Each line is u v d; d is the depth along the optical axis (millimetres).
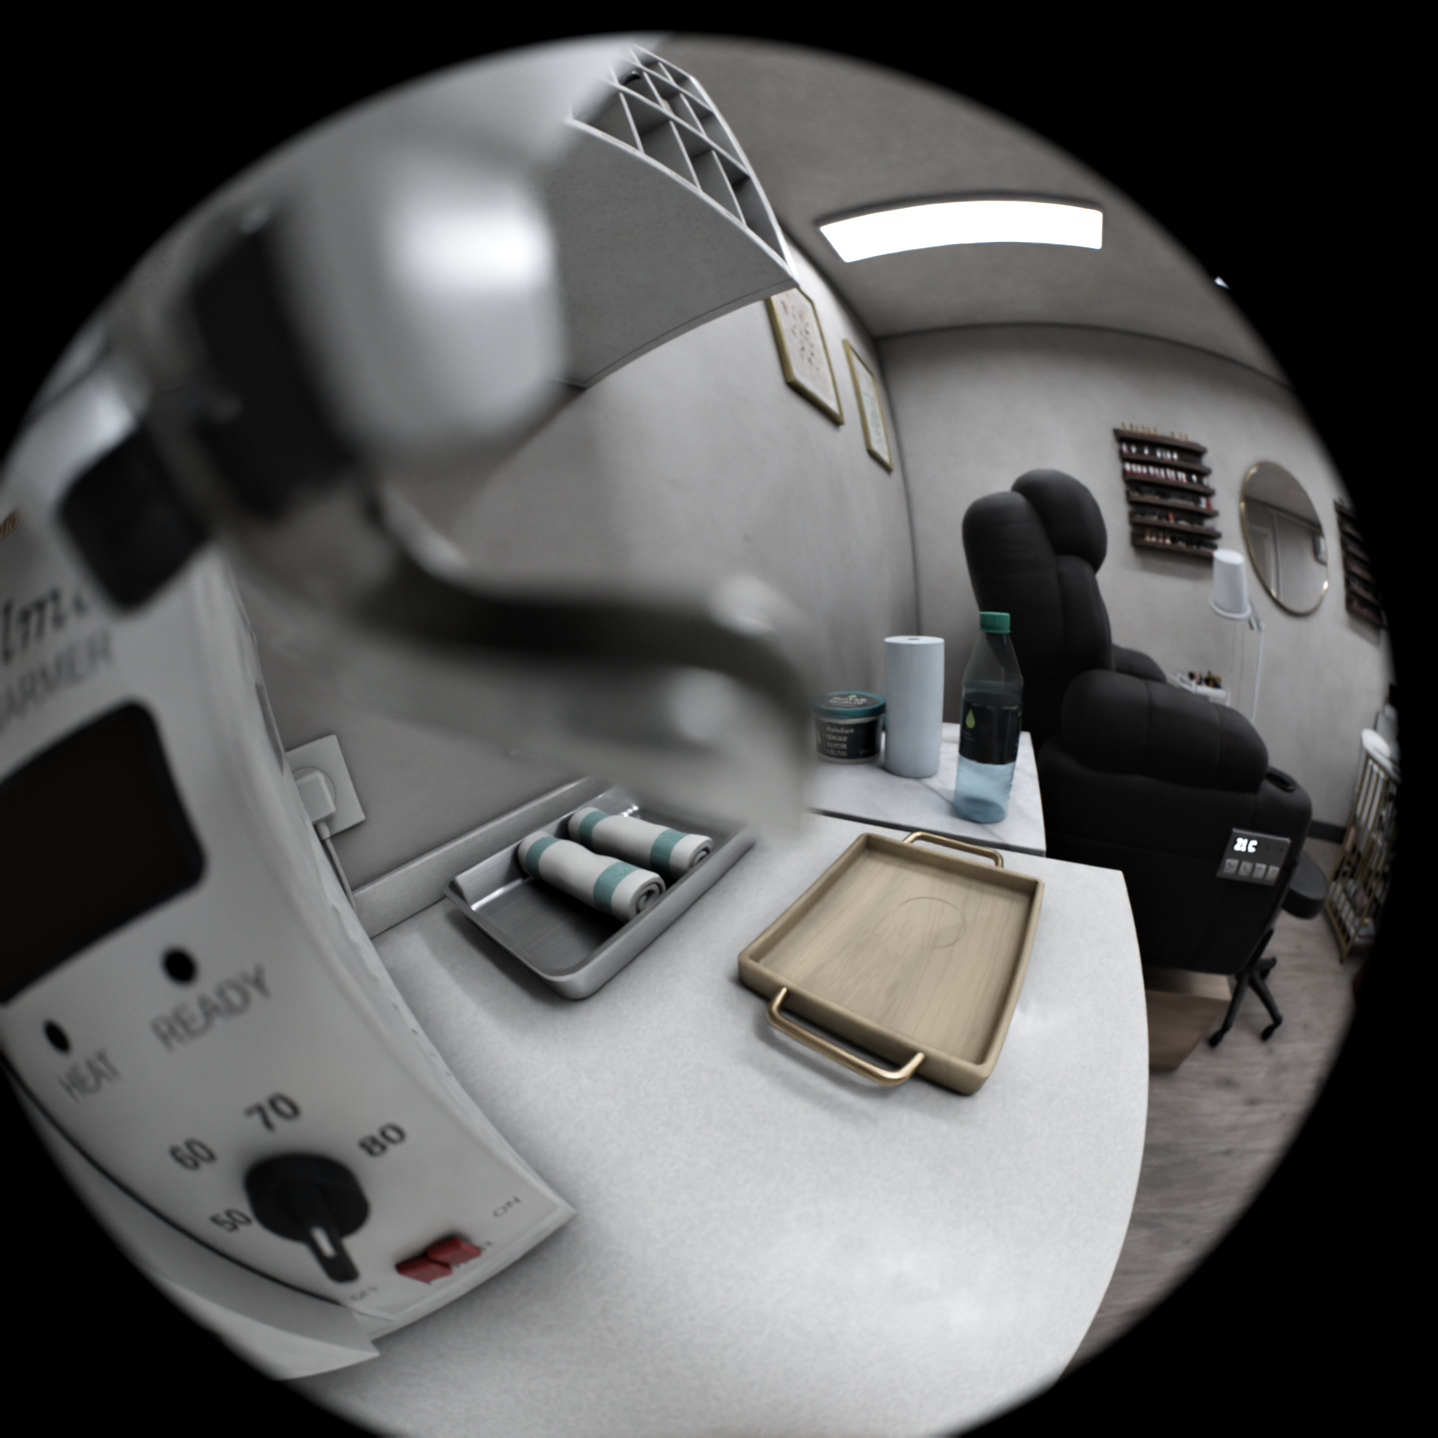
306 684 288
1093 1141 89
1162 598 1150
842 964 255
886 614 1587
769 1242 109
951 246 626
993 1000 193
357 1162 60
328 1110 58
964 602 1954
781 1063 203
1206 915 367
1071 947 208
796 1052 208
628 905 310
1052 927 231
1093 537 484
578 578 490
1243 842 296
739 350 665
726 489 686
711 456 643
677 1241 116
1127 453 937
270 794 75
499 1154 95
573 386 422
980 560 637
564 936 331
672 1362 56
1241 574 555
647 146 107
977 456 1566
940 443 1662
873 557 1405
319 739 298
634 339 333
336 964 64
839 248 820
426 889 382
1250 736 279
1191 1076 361
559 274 205
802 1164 144
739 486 715
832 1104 172
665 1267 103
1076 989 177
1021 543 558
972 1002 198
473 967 304
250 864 51
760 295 258
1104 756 503
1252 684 818
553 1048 231
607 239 170
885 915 288
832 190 502
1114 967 175
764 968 246
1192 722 369
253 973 50
